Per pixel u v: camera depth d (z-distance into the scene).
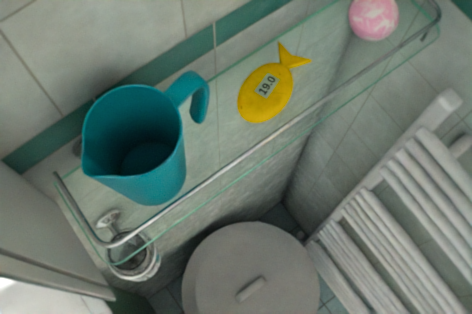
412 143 0.660
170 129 0.469
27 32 0.324
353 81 0.506
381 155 0.936
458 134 0.685
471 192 0.597
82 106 0.449
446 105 0.558
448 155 0.609
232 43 0.537
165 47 0.457
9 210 0.351
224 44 0.527
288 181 1.567
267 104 0.508
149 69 0.472
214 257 1.278
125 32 0.398
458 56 0.590
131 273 0.788
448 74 0.628
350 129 0.987
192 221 1.153
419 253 0.863
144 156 0.512
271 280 1.254
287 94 0.515
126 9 0.374
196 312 1.236
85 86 0.425
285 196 1.744
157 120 0.466
